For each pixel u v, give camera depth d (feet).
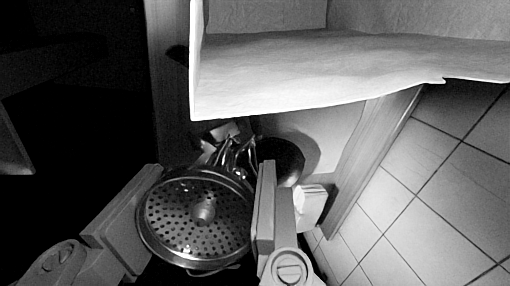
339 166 2.127
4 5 2.853
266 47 0.651
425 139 1.448
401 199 1.603
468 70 0.356
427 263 1.410
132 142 4.432
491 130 1.122
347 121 1.805
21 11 2.925
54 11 2.974
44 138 3.947
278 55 0.532
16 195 4.453
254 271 5.570
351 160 2.035
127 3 3.121
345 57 0.465
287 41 0.663
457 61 0.435
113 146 4.377
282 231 0.209
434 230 1.375
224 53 0.587
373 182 1.862
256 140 1.551
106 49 3.314
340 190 2.176
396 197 1.643
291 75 0.360
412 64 0.389
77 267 0.193
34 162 4.154
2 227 4.810
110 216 0.223
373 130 1.790
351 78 0.322
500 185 1.082
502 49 0.475
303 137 1.783
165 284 5.824
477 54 0.461
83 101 3.758
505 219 1.061
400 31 0.799
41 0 2.880
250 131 1.612
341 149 1.986
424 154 1.451
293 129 1.707
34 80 1.897
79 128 4.003
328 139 1.870
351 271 2.091
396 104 1.588
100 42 3.108
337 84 0.306
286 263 0.165
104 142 4.280
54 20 3.027
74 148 4.196
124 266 0.240
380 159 1.751
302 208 2.008
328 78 0.319
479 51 0.484
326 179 2.195
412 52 0.467
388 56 0.445
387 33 0.816
